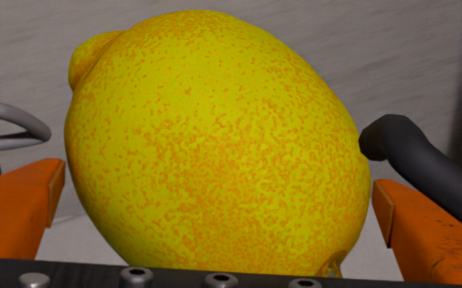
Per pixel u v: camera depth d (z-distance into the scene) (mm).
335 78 976
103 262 724
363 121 1021
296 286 219
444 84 1061
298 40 932
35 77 806
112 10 817
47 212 312
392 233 317
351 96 997
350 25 958
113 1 814
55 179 318
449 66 1053
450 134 1099
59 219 795
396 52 1004
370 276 734
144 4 831
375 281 233
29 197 293
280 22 912
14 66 792
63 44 807
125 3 821
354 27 962
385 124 141
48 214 312
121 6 820
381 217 330
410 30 1002
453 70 1059
